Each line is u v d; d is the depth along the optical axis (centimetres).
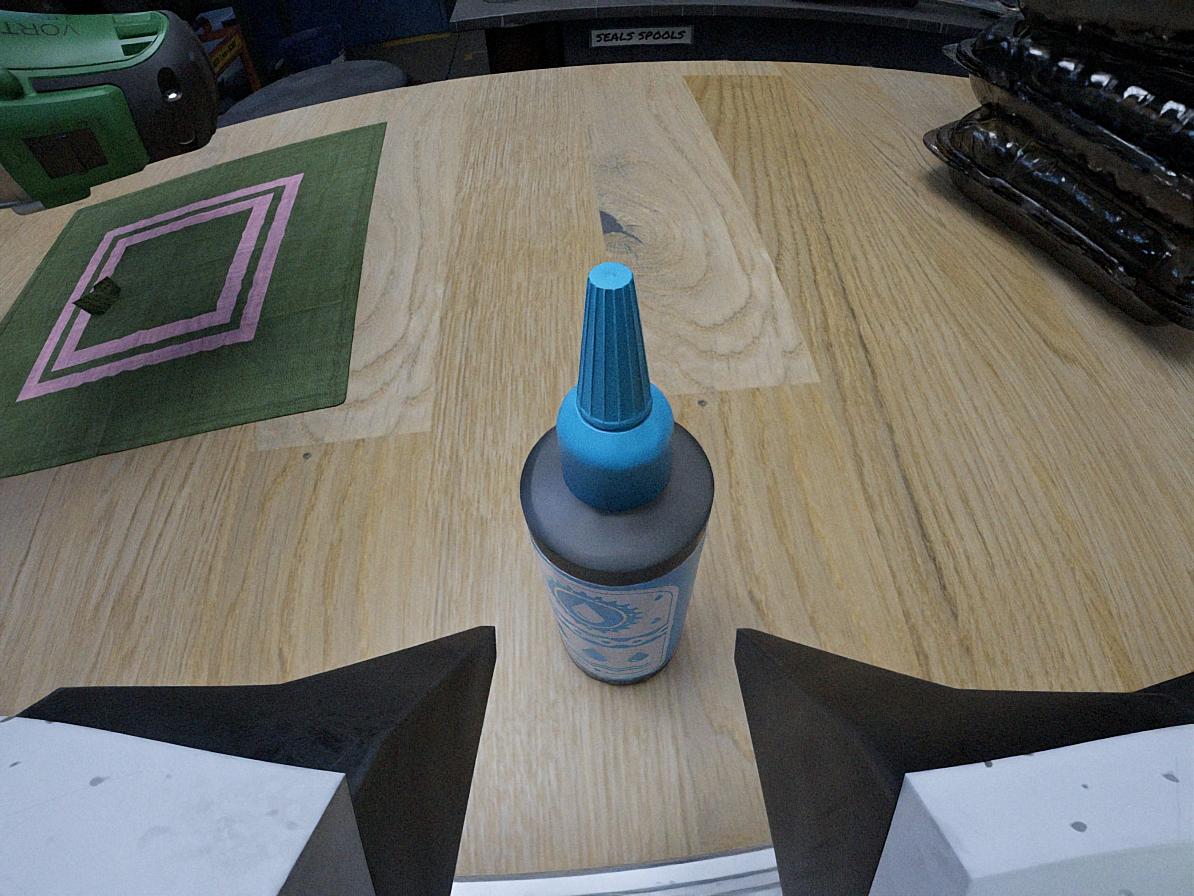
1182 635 20.7
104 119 16.6
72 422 28.1
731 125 42.5
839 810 5.2
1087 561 22.9
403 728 5.3
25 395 29.4
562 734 20.1
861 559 23.4
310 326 31.1
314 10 240.2
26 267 37.4
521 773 19.3
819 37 57.3
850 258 33.6
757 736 8.5
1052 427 26.9
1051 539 23.5
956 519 24.3
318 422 27.6
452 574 23.4
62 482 25.9
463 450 26.6
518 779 19.2
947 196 37.8
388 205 37.4
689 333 30.2
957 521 24.2
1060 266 34.0
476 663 8.6
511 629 22.2
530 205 36.6
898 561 23.3
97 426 27.8
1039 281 33.0
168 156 20.0
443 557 23.8
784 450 26.3
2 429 28.0
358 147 42.2
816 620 22.1
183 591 22.8
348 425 27.5
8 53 15.0
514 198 37.1
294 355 30.0
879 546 23.7
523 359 29.4
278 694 5.7
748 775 19.2
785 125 42.7
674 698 20.7
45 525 24.5
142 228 38.6
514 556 23.8
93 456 26.7
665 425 11.3
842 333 30.2
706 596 22.8
